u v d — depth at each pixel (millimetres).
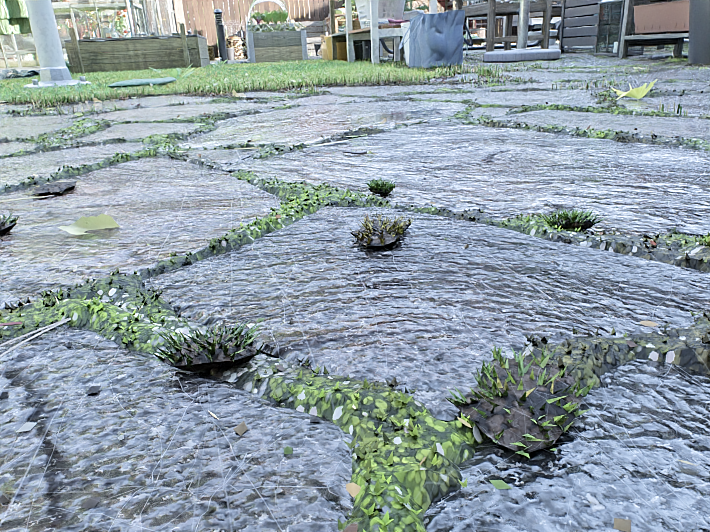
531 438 181
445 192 514
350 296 306
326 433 195
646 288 296
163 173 665
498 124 882
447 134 832
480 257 352
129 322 280
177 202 528
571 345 230
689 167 567
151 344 264
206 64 6041
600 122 870
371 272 337
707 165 572
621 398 209
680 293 287
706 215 416
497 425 189
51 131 1031
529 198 481
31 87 2646
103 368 245
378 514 153
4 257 398
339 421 202
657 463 176
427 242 384
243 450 188
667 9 2863
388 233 385
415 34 3204
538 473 175
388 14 4579
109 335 271
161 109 1472
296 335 267
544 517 158
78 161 755
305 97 1608
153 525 160
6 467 187
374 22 3691
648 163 590
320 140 816
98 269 367
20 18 6389
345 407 202
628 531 152
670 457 179
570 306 281
